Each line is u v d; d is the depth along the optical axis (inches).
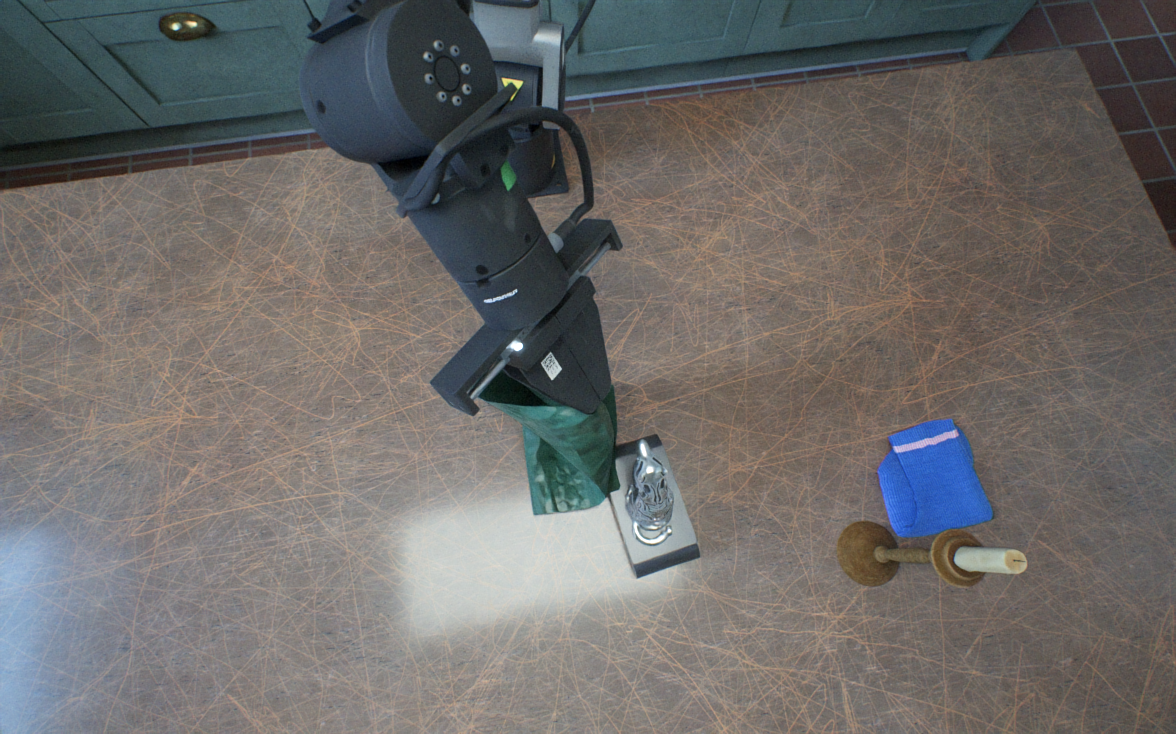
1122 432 22.88
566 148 25.92
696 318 23.85
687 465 22.21
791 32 54.86
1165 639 20.85
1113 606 21.12
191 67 48.25
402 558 21.11
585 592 20.92
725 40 54.46
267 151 59.61
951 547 16.25
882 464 22.11
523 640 20.45
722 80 62.91
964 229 25.19
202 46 46.59
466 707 19.85
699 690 20.12
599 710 19.90
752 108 26.68
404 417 22.51
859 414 22.88
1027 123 26.74
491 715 19.80
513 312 12.47
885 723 19.96
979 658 20.57
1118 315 24.23
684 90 62.60
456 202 10.68
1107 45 65.32
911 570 21.33
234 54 47.75
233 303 23.65
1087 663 20.59
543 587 20.94
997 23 58.13
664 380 23.11
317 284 23.94
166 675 19.94
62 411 22.33
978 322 24.03
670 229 24.93
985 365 23.53
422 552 21.18
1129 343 23.90
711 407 22.85
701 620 20.73
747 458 22.33
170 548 21.06
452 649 20.33
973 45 63.55
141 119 52.24
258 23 45.17
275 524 21.35
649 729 19.77
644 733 19.74
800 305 24.09
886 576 21.01
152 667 20.00
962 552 15.87
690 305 24.00
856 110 26.76
